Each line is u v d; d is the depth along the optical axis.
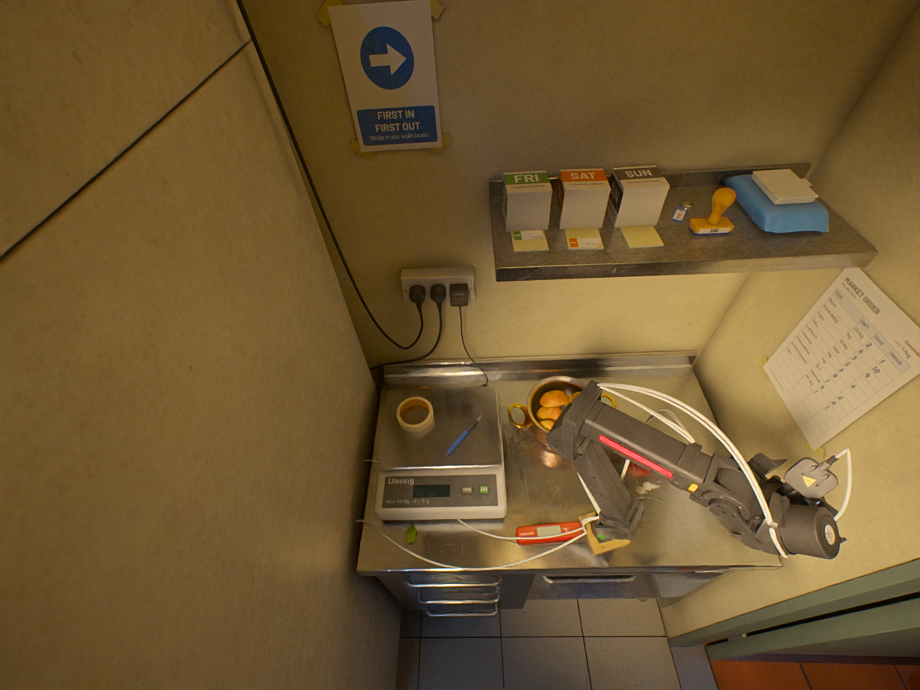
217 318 0.492
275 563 0.609
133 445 0.366
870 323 0.692
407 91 0.691
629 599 1.592
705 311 1.086
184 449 0.429
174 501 0.413
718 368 1.130
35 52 0.300
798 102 0.708
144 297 0.384
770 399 0.933
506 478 1.045
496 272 0.687
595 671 1.460
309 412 0.755
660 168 0.794
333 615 0.834
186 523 0.428
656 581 1.485
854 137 0.715
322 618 0.777
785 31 0.634
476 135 0.748
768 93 0.697
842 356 0.745
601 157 0.778
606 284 1.017
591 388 0.693
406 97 0.698
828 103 0.710
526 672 1.469
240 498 0.526
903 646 1.003
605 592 1.473
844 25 0.630
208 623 0.458
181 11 0.452
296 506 0.686
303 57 0.657
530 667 1.477
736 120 0.728
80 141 0.329
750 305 0.989
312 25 0.626
